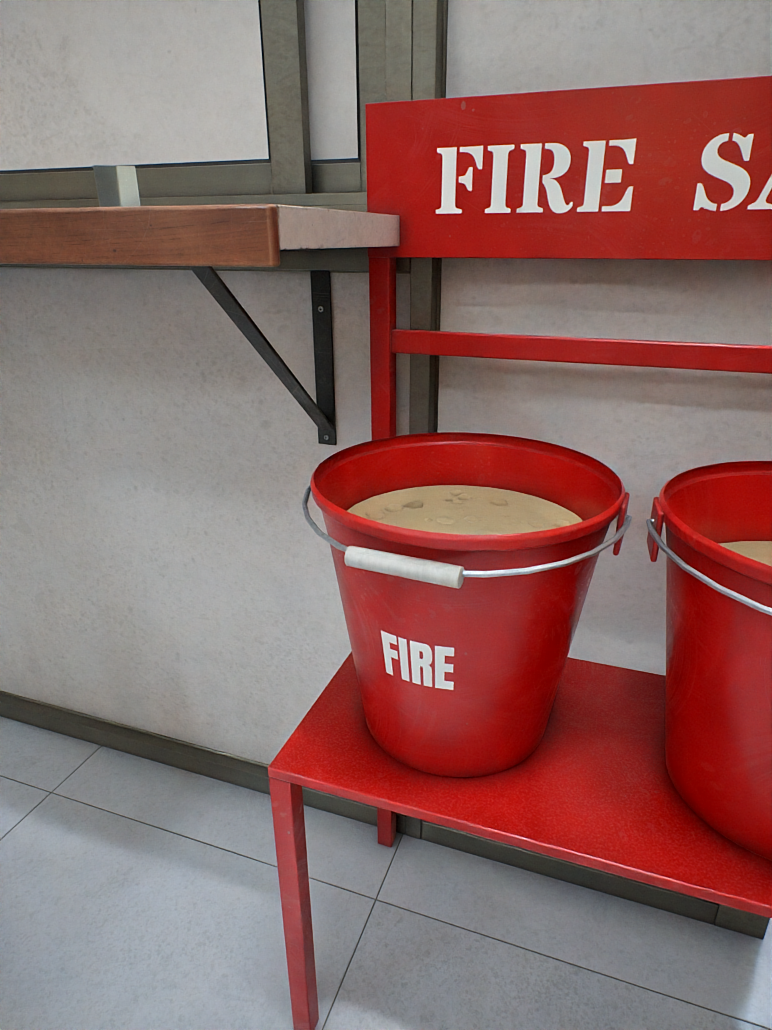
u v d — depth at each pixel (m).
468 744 0.595
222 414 0.907
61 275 0.911
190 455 0.951
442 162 0.643
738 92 0.548
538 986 0.842
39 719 1.280
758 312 0.651
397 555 0.489
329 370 0.824
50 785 1.153
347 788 0.609
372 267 0.706
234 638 1.058
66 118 0.810
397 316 0.774
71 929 0.913
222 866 1.004
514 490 0.719
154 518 1.020
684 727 0.563
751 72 0.585
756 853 0.540
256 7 0.691
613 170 0.598
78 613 1.163
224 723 1.141
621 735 0.673
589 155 0.600
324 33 0.704
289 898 0.698
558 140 0.604
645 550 0.778
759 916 0.885
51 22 0.771
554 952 0.882
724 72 0.591
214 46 0.720
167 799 1.124
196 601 1.055
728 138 0.561
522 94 0.600
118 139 0.797
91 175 0.822
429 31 0.634
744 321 0.658
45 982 0.848
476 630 0.525
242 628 1.043
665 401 0.710
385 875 0.991
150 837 1.053
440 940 0.898
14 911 0.937
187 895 0.960
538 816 0.579
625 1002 0.824
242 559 0.991
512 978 0.851
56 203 0.843
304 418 0.866
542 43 0.629
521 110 0.605
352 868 1.000
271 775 0.635
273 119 0.723
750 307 0.652
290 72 0.699
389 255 0.693
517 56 0.639
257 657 1.056
